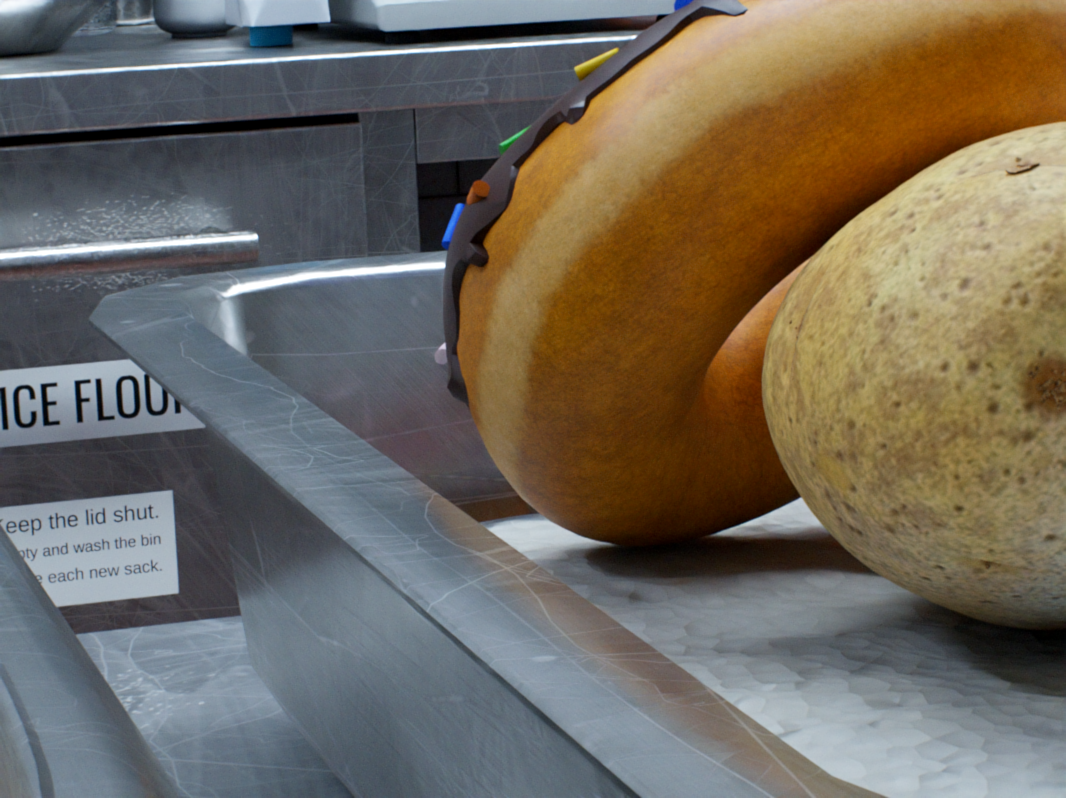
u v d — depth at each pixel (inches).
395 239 81.77
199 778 17.24
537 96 80.89
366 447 13.21
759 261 15.19
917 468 13.32
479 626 10.09
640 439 16.03
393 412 18.92
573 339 15.44
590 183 15.15
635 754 8.61
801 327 14.14
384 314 18.88
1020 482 13.13
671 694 9.19
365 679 14.55
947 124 15.33
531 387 15.84
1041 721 13.63
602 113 15.27
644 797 8.27
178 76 78.01
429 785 13.61
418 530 11.56
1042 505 13.20
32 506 79.08
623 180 15.06
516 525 18.46
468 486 19.07
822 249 14.69
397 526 11.64
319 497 12.23
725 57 15.12
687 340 15.42
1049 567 13.64
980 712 13.71
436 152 81.74
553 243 15.31
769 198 15.01
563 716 9.01
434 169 109.03
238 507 17.10
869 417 13.48
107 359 79.10
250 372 15.26
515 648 9.80
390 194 81.54
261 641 17.25
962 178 13.91
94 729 9.09
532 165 15.57
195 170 79.02
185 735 18.10
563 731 8.94
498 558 11.05
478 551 11.17
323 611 15.24
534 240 15.40
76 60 80.79
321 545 14.95
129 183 78.57
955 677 14.46
